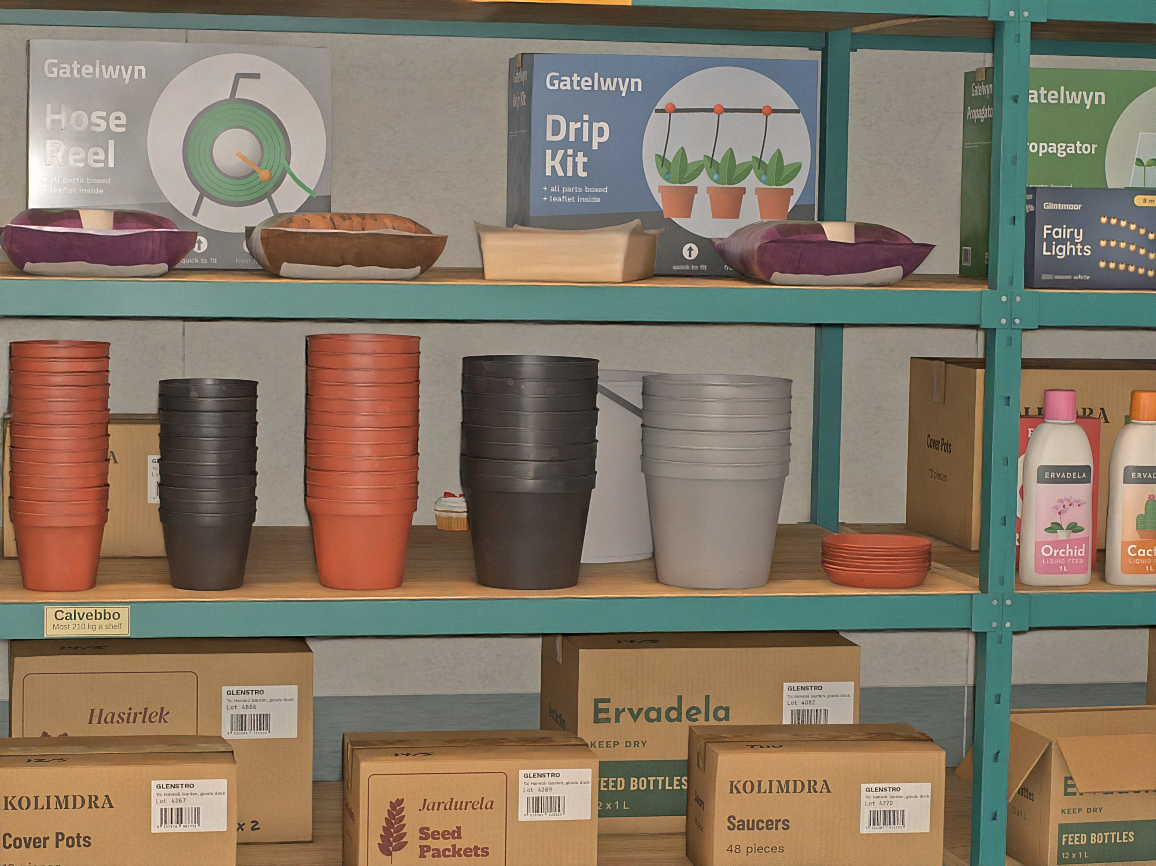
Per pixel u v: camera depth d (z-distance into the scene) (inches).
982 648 142.76
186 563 137.63
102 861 135.72
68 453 135.38
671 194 153.22
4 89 162.07
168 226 135.26
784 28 166.34
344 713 168.83
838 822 142.51
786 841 142.25
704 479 140.60
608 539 151.12
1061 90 157.45
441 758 138.87
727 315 138.39
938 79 172.88
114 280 132.56
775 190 154.30
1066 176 157.83
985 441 142.42
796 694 155.58
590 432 140.69
